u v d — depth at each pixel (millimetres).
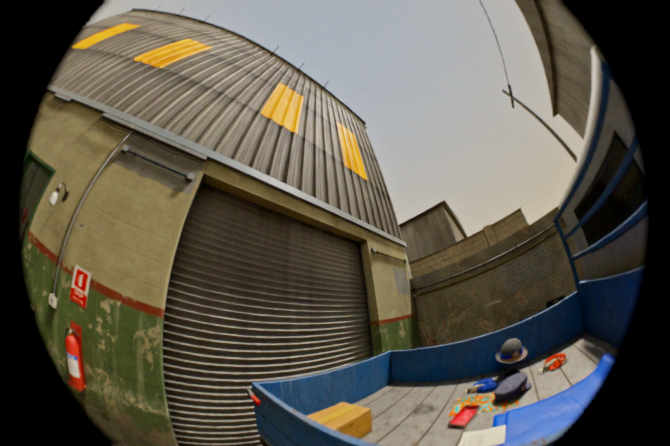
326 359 1719
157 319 747
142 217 937
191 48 1927
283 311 1720
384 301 2645
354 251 3040
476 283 2486
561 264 1240
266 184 2096
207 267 1384
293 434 341
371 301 2578
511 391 302
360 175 4145
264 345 1388
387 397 959
